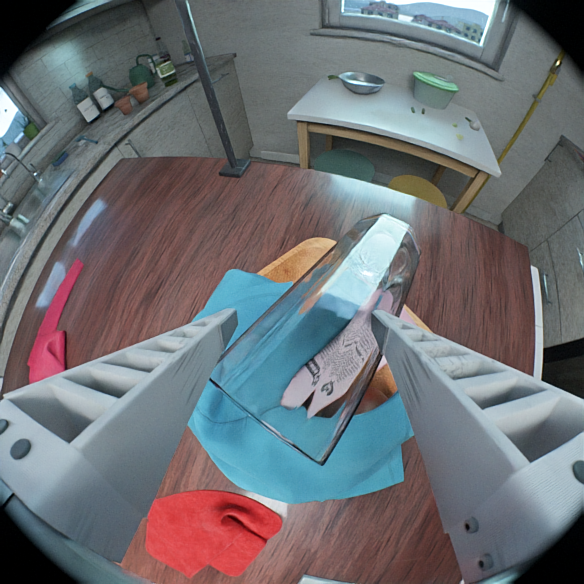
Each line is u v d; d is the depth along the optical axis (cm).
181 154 99.1
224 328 8.3
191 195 46.9
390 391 26.6
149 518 22.4
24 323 38.7
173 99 76.4
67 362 34.0
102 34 47.4
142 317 36.6
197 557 19.6
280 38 77.8
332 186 44.5
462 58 54.4
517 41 31.9
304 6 57.8
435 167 123.1
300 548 21.1
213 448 18.7
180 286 38.3
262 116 133.8
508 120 69.3
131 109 65.0
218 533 21.3
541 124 57.8
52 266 44.8
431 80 62.7
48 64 34.6
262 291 30.0
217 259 39.7
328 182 45.0
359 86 72.1
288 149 157.0
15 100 32.4
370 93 79.6
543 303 73.8
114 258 42.5
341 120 69.2
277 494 19.9
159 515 22.9
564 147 54.9
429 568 16.4
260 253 39.5
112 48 58.8
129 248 43.0
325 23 66.9
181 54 91.3
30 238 42.6
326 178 45.5
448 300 33.9
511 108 62.7
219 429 20.5
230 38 80.4
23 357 34.8
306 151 91.4
